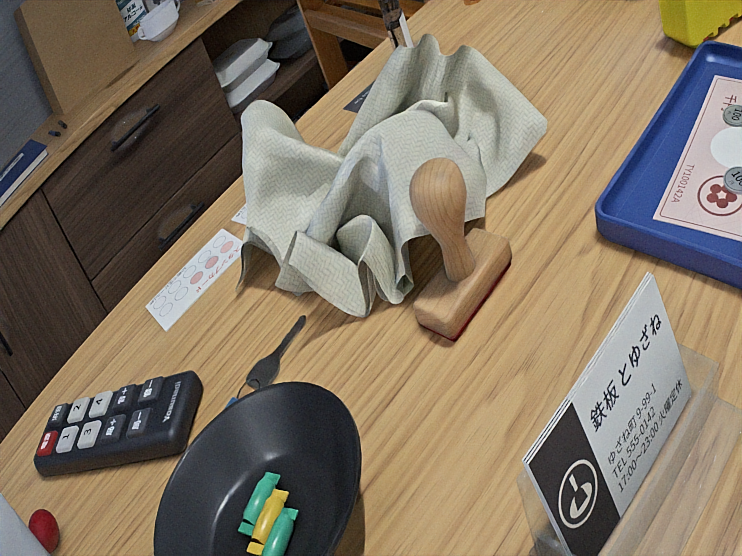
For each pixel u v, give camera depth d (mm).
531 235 400
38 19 1435
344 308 409
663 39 496
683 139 392
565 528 236
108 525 375
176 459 392
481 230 393
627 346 251
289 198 470
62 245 1397
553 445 232
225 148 1660
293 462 338
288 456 341
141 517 369
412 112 411
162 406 404
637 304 254
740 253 310
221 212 596
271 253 482
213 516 330
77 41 1535
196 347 465
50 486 425
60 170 1360
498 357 345
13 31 1539
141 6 1729
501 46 596
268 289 477
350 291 409
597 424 243
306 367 402
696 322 303
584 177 416
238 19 2053
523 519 276
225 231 564
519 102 436
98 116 1389
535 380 325
